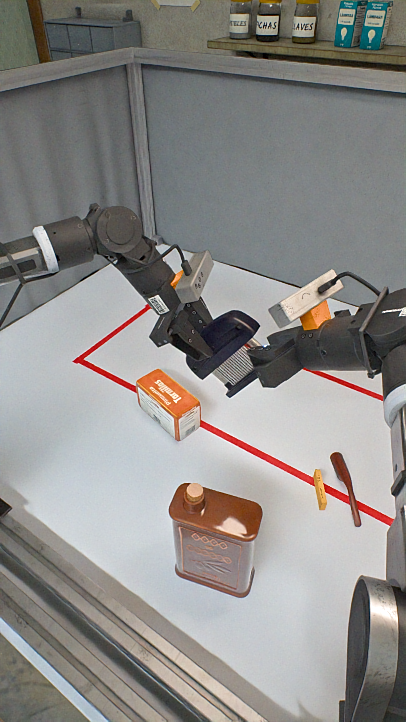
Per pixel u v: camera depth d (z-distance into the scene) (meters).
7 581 0.675
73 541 0.762
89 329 1.203
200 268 0.595
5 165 1.050
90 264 1.406
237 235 1.377
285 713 0.586
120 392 1.026
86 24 1.781
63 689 0.607
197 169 1.326
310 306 0.474
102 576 0.718
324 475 0.856
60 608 0.683
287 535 0.767
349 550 0.747
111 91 1.227
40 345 1.155
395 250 1.129
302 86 1.036
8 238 1.125
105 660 0.632
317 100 1.036
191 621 0.668
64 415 0.975
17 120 1.036
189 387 1.036
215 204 1.355
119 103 1.265
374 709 0.230
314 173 1.136
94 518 0.794
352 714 0.239
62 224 0.548
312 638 0.650
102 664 0.594
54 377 1.065
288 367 0.499
